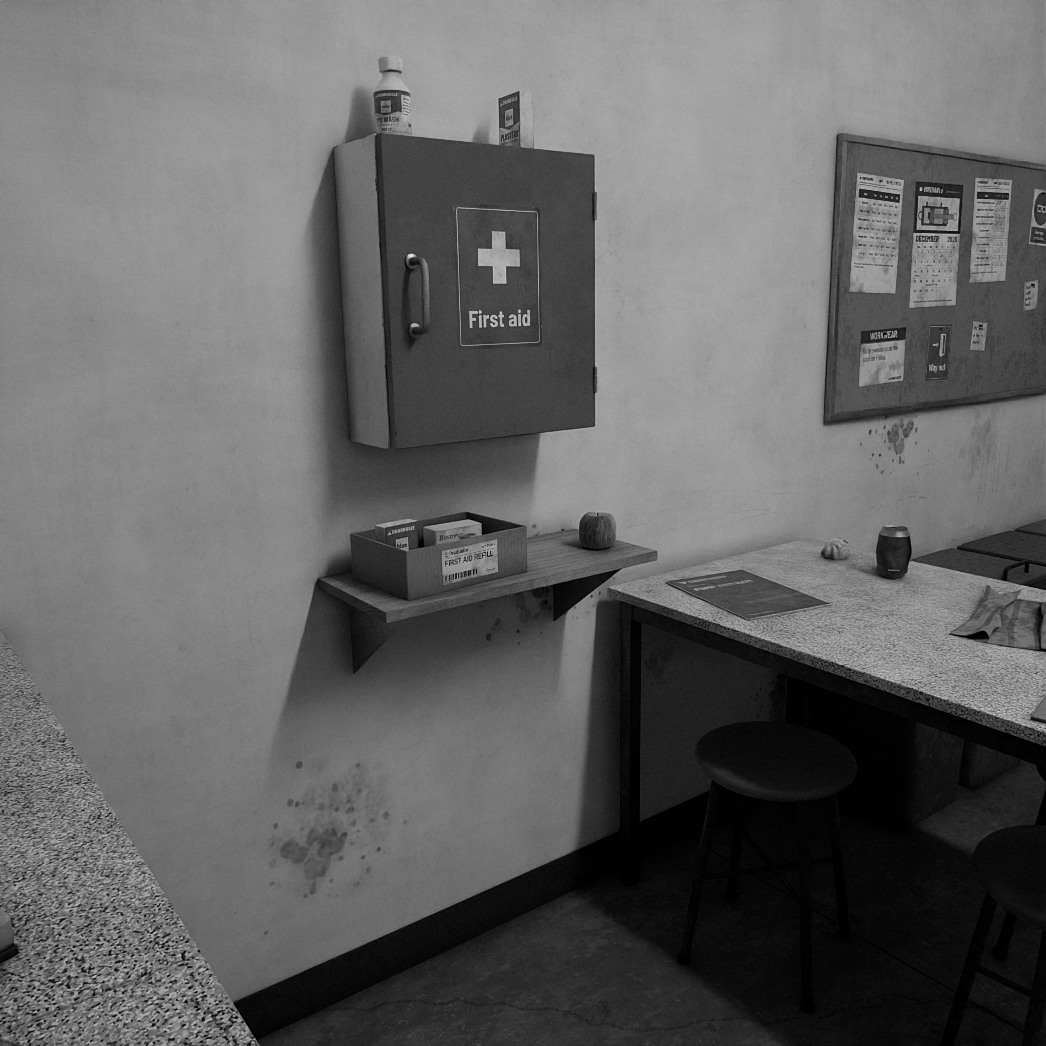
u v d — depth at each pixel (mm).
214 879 1691
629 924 2113
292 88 1541
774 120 2221
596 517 1854
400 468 1779
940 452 2892
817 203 2361
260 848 1736
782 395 2402
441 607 1571
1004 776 2733
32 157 1338
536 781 2118
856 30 2342
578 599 1980
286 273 1586
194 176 1473
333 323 1651
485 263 1616
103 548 1485
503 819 2078
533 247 1669
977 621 1819
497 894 2099
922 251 2634
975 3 2621
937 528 2954
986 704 1454
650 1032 1796
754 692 2537
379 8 1605
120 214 1419
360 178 1533
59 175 1362
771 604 1946
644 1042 1771
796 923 2104
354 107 1608
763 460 2400
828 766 1852
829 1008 1847
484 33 1732
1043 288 3072
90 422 1443
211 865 1683
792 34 2209
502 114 1705
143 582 1530
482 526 1803
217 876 1694
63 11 1331
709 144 2110
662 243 2075
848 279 2459
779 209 2281
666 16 1977
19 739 1029
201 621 1599
